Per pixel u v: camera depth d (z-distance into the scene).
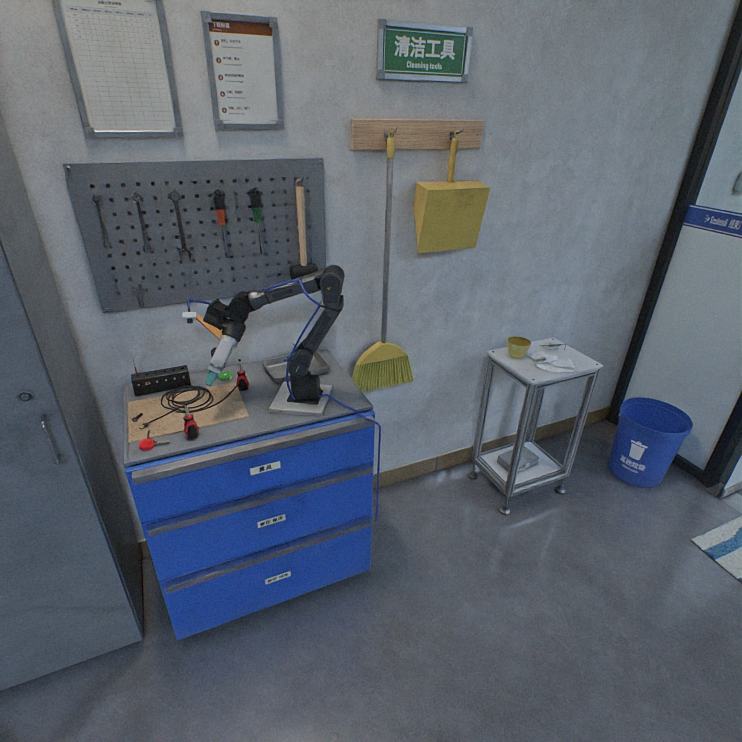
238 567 1.517
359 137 1.520
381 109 1.523
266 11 1.283
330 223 1.627
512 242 1.985
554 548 2.041
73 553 1.336
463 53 1.539
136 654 1.617
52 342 1.197
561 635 1.705
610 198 2.095
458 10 1.481
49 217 1.296
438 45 1.496
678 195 2.254
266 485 1.445
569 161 1.915
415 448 2.323
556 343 2.167
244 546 1.524
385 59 1.451
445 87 1.575
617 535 2.110
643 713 1.489
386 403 2.110
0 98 1.148
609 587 1.880
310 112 1.442
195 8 1.220
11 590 1.310
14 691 1.509
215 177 1.400
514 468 2.074
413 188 1.693
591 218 2.104
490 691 1.537
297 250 1.603
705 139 2.103
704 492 2.359
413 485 2.362
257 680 1.552
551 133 1.821
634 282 2.423
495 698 1.519
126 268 1.432
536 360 2.018
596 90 1.815
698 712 1.495
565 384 2.578
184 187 1.379
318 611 1.767
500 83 1.646
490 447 2.548
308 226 1.601
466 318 2.073
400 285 1.857
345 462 1.536
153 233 1.401
